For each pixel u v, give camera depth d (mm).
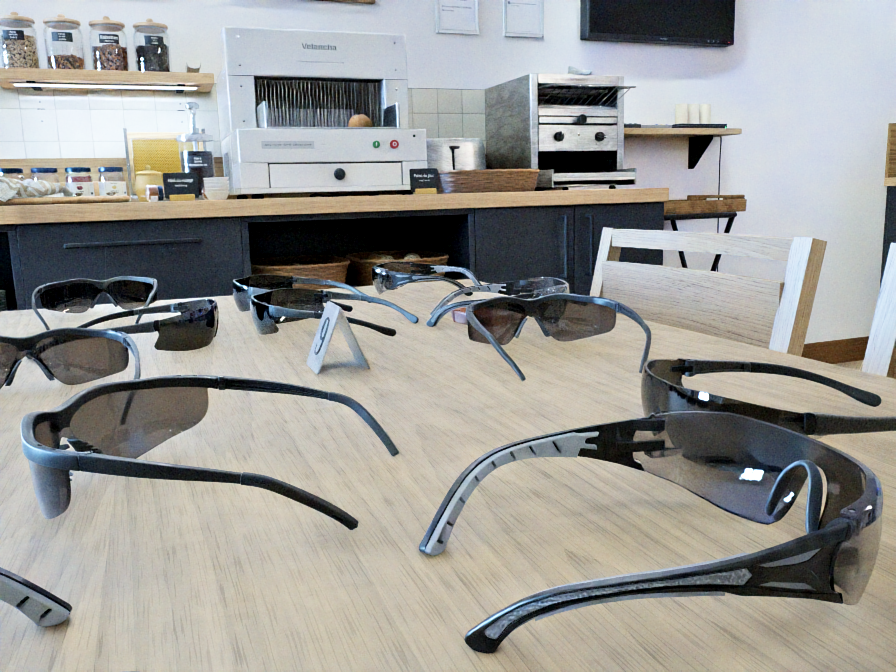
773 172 3619
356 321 808
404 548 327
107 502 387
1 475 430
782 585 239
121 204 2010
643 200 2574
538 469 416
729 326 1074
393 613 277
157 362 724
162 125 2648
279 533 346
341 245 2866
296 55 2340
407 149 2346
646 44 3272
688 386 582
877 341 827
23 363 737
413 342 787
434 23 2934
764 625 262
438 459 436
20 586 271
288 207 2163
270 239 2770
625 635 259
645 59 3282
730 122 3488
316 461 439
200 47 2657
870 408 512
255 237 2750
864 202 3850
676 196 3447
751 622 264
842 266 3865
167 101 2642
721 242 1104
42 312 1087
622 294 1298
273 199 2145
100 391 431
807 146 3666
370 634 264
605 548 322
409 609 279
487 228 2413
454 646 255
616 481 396
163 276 2095
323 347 660
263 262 2576
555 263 2518
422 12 2911
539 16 3075
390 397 574
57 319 1016
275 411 545
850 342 3950
